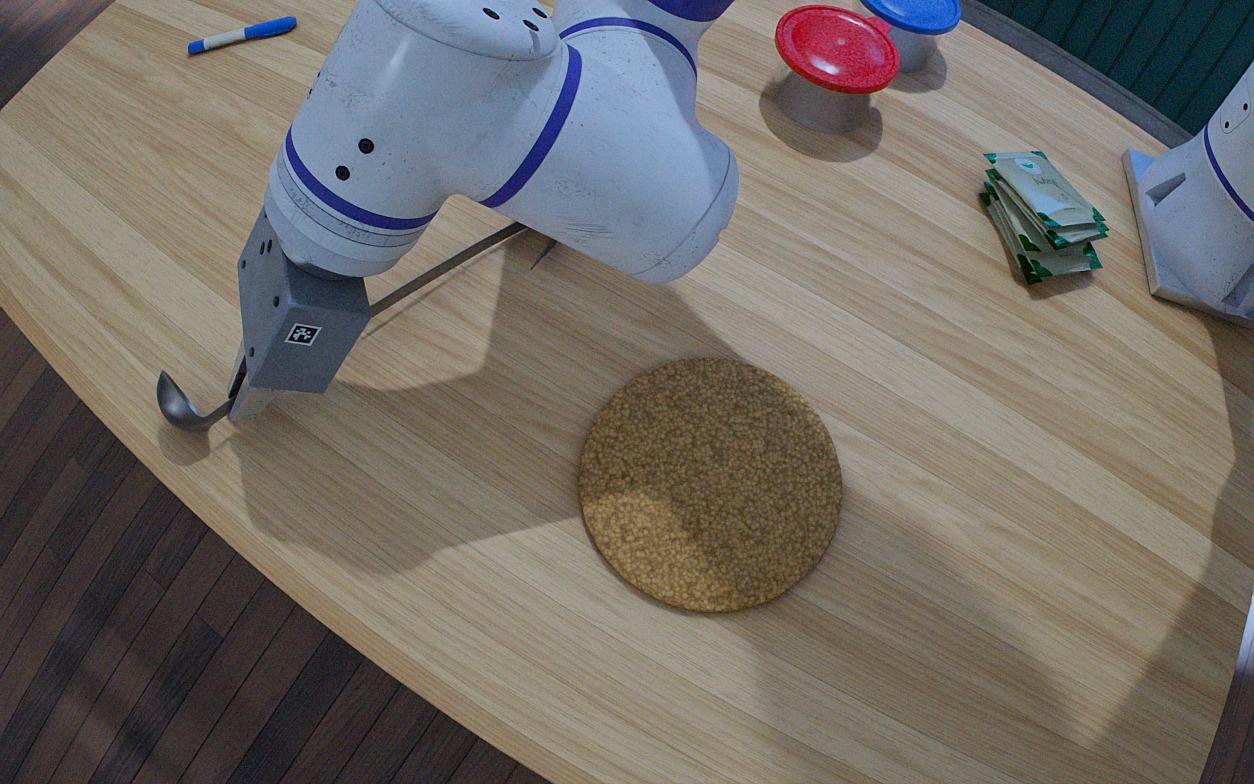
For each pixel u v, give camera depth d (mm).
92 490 1374
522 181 380
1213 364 615
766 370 593
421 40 317
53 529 1329
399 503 538
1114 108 1963
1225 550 532
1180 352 618
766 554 522
